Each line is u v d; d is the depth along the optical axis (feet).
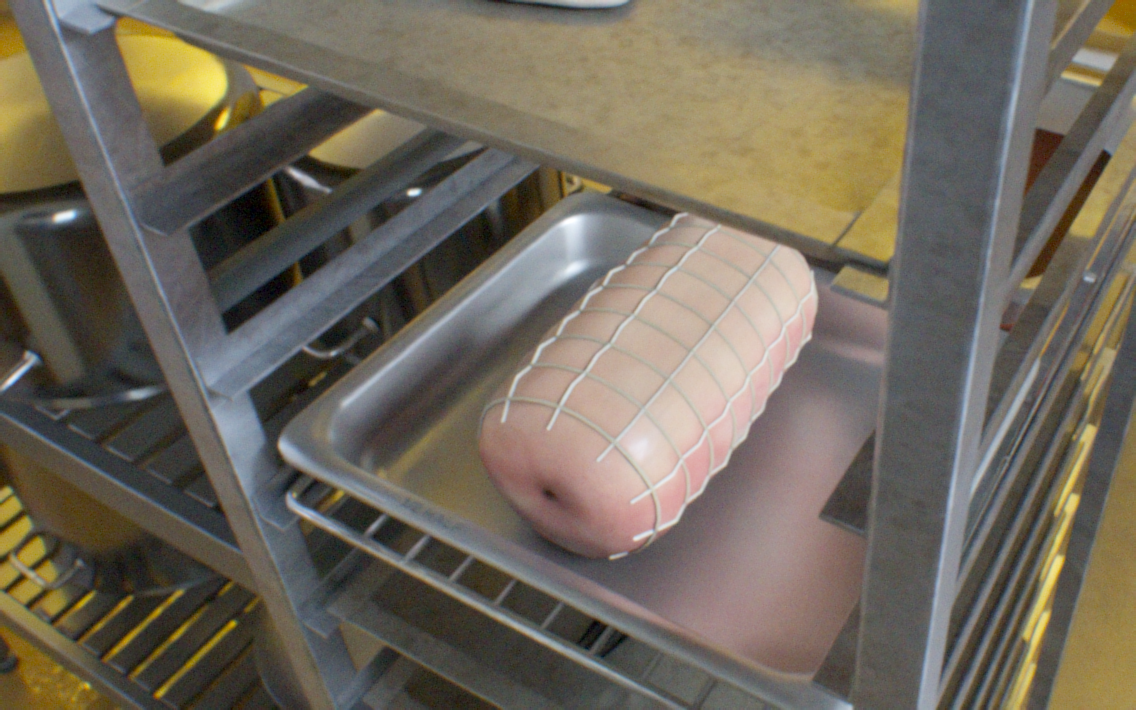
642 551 1.889
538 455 1.711
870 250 1.027
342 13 1.512
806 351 2.270
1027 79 0.812
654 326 1.818
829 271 2.360
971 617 2.129
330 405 1.968
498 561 1.717
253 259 2.411
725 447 1.853
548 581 1.690
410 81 1.256
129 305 3.041
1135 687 5.466
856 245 1.033
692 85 1.376
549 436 1.689
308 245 2.536
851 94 1.363
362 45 1.444
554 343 1.814
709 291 1.896
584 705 2.096
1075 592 3.783
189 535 2.900
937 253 0.909
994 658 2.766
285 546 2.061
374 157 2.970
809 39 1.471
